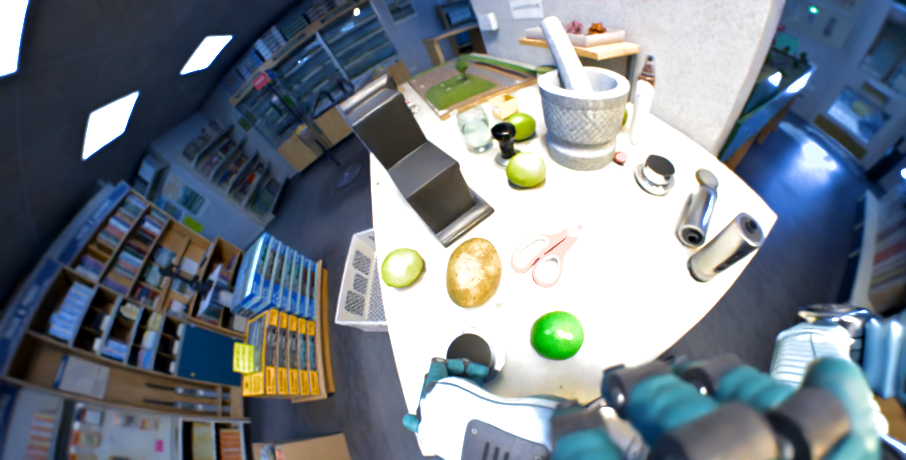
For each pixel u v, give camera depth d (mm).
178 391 655
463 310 290
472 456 68
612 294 229
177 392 643
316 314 1282
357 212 1900
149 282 782
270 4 1038
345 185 2263
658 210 253
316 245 1901
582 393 185
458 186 305
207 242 1556
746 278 546
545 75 283
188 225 1983
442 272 332
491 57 891
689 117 262
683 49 184
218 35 810
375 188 525
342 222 1915
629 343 192
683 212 232
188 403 687
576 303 242
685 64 201
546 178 358
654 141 314
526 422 68
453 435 78
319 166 3127
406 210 435
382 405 941
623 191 292
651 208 259
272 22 1443
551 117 292
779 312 357
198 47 695
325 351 1183
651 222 250
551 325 196
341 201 2136
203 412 799
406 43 2616
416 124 301
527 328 249
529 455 55
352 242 1309
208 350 1058
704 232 174
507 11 562
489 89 583
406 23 2344
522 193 359
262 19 1200
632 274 230
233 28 918
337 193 2278
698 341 573
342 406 989
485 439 69
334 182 2483
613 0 233
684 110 265
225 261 1858
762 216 154
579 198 315
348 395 1021
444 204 315
